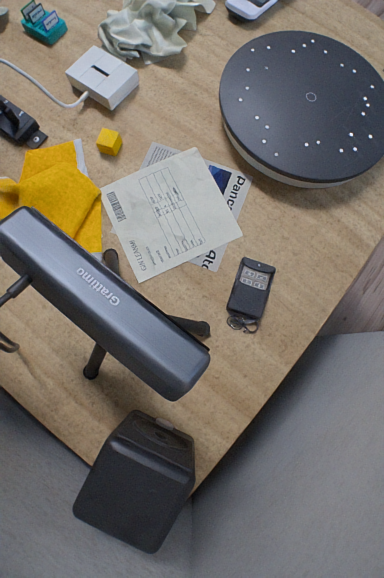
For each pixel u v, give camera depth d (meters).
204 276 0.378
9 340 0.356
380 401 0.267
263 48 0.376
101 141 0.378
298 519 0.247
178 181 0.391
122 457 0.239
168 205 0.387
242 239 0.383
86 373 0.353
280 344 0.368
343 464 0.251
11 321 0.372
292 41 0.378
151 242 0.381
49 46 0.421
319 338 0.534
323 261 0.379
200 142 0.399
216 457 0.352
